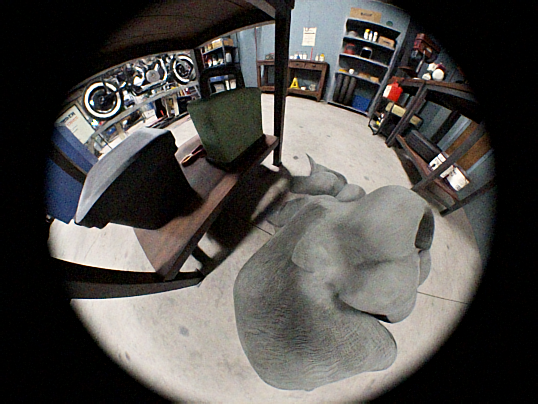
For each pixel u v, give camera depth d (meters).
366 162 0.802
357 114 1.843
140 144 0.179
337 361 0.076
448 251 0.295
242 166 0.420
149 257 0.217
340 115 1.583
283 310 0.163
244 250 0.444
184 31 0.160
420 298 0.221
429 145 0.477
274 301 0.175
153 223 0.239
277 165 0.731
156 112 1.606
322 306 0.209
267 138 0.544
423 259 0.143
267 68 2.162
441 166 0.327
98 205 0.088
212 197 0.339
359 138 1.075
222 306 0.311
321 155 0.818
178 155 0.494
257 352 0.102
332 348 0.103
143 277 0.148
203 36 0.228
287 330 0.133
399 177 0.716
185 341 0.203
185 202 0.328
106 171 0.131
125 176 0.128
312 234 0.285
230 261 0.415
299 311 0.186
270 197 0.596
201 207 0.318
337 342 0.113
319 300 0.220
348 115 1.663
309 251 0.264
